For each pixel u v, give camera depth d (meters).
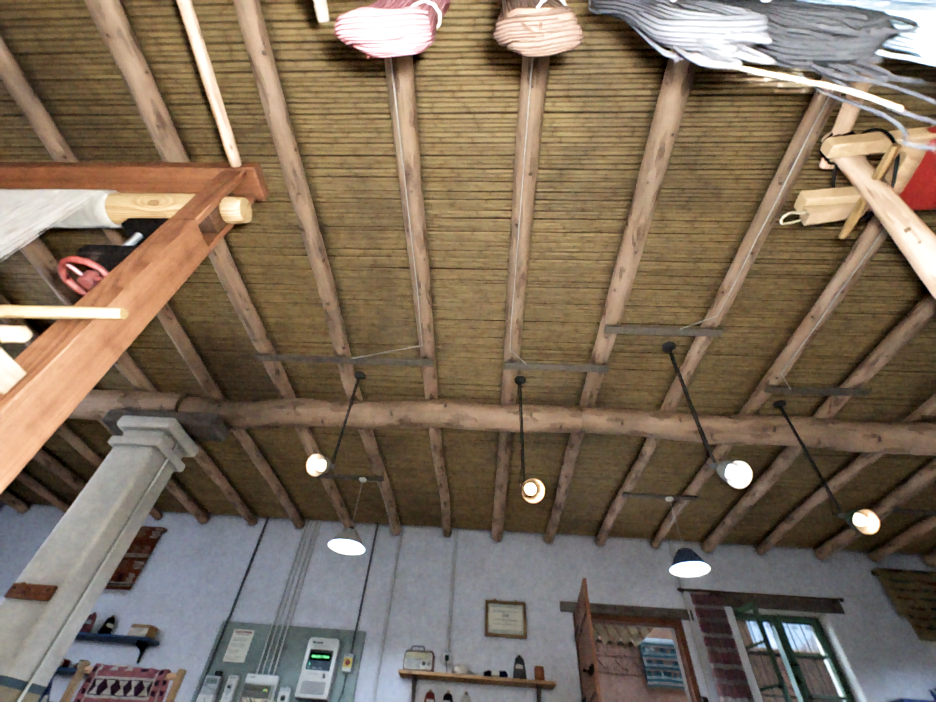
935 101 0.312
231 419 3.260
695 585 4.636
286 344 3.173
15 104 2.133
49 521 5.315
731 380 3.124
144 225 1.073
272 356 3.062
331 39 1.863
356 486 4.590
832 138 1.031
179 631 4.449
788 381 3.096
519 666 4.025
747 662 4.152
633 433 3.077
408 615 4.502
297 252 2.622
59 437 4.314
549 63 1.879
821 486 3.964
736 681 3.993
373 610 4.542
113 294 0.842
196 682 4.145
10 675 2.073
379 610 4.541
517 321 2.724
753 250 2.278
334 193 2.345
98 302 0.825
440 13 0.555
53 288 2.772
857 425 3.010
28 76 2.044
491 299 2.776
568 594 4.605
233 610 4.575
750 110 1.942
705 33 0.354
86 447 4.276
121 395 3.318
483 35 1.817
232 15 1.827
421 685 4.087
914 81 0.334
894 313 2.637
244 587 4.731
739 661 4.072
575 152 2.116
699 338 2.743
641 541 4.973
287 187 2.234
